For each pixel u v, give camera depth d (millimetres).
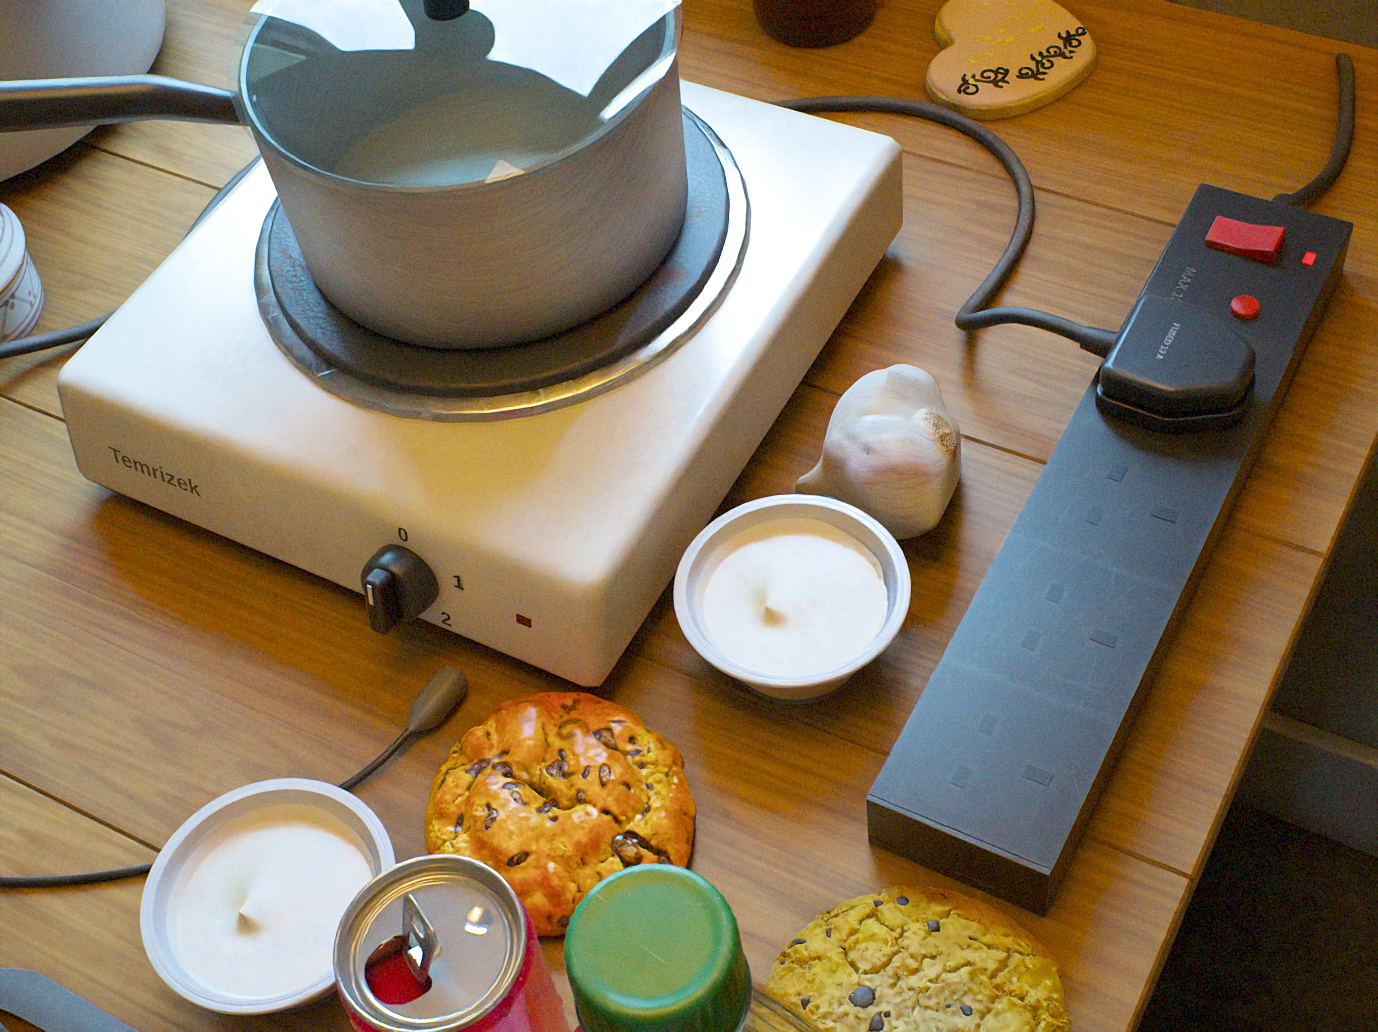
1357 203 815
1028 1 909
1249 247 758
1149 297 722
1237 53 884
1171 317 715
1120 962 613
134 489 754
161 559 757
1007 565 678
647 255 710
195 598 743
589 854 632
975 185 846
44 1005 634
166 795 688
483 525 670
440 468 688
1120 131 858
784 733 678
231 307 752
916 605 707
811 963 609
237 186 799
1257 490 725
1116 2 916
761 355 715
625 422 693
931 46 909
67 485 787
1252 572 702
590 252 683
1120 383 701
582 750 652
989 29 899
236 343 739
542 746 658
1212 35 893
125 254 873
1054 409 760
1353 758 1352
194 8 987
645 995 376
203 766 694
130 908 661
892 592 672
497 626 686
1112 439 709
